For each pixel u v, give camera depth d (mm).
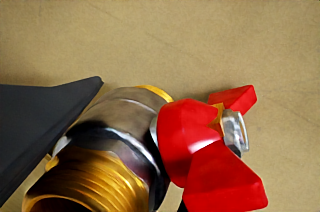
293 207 117
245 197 52
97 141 70
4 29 116
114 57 109
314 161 106
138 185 68
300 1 86
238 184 52
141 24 101
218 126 70
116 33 105
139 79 110
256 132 107
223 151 64
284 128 104
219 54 98
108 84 115
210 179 57
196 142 69
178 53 102
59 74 118
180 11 96
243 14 91
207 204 54
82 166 63
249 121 106
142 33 102
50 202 72
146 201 69
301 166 108
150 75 108
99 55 110
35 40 115
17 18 112
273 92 99
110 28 104
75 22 107
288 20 89
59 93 50
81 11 104
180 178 72
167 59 104
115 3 100
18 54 119
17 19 113
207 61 100
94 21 105
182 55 102
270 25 91
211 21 94
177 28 98
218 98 94
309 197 113
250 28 92
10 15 113
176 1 95
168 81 107
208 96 106
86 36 108
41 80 122
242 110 89
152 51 104
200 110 73
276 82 98
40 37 113
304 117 100
